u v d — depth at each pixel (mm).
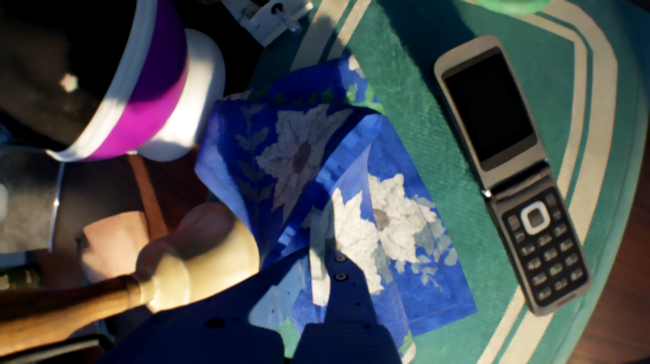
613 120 111
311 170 100
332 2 162
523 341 117
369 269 120
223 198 151
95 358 209
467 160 134
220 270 135
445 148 138
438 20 143
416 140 142
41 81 75
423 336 132
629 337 98
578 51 119
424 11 146
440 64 114
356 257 118
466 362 124
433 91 142
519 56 129
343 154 82
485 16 136
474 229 131
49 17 69
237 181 146
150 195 193
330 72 140
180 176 185
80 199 223
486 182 121
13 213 189
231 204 149
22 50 66
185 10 201
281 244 95
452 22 141
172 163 188
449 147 137
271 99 153
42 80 75
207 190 178
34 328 51
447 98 117
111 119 104
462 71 114
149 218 192
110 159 211
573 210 116
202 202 178
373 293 117
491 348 121
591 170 114
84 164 224
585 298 109
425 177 140
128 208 199
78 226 222
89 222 216
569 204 117
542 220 113
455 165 136
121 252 157
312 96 146
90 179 219
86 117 96
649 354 91
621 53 110
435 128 140
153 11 105
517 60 129
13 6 60
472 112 116
